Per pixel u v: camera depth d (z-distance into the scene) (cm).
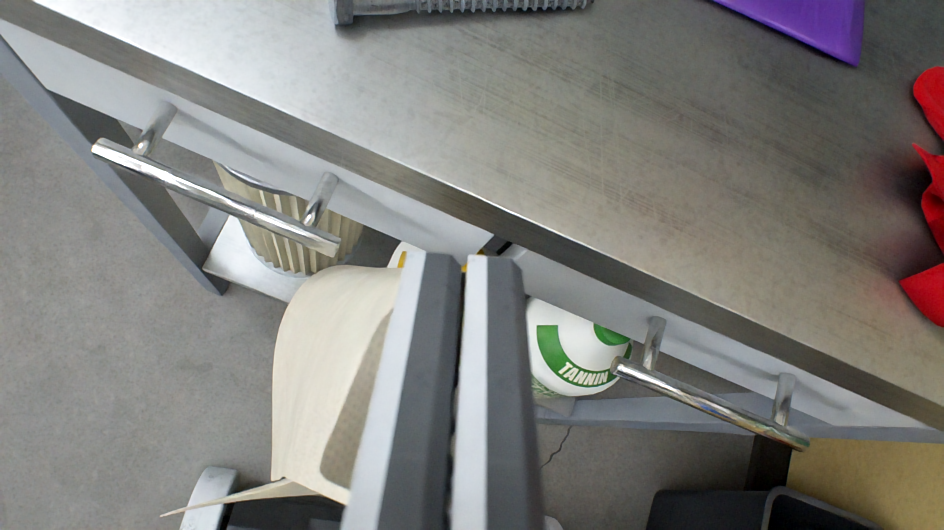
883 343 28.4
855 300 28.6
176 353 103.2
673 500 109.2
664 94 28.8
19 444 94.5
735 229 27.9
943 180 30.5
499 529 5.4
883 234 30.0
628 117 28.0
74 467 95.6
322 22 25.4
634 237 26.5
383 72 25.5
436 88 25.9
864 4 32.8
